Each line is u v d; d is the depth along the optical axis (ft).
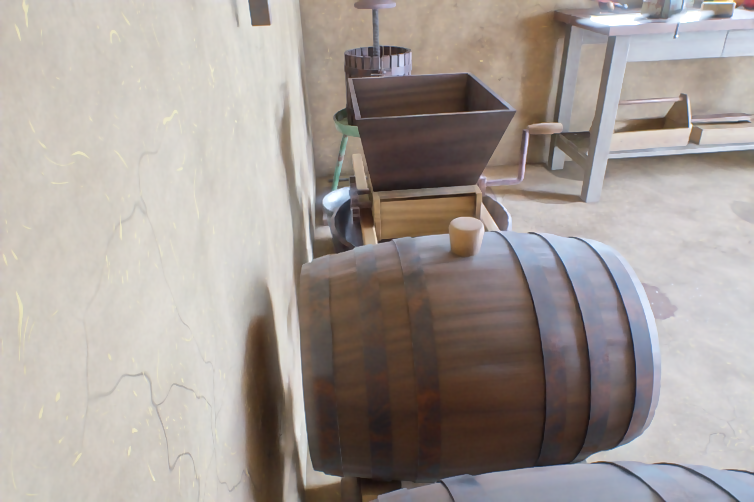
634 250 7.279
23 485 0.714
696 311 6.051
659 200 8.634
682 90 9.816
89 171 0.966
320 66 9.026
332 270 2.474
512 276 2.326
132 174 1.165
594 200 8.633
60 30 0.898
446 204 4.683
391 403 2.164
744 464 4.285
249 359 2.337
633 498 1.392
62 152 0.876
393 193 4.680
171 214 1.410
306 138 7.757
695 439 4.514
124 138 1.135
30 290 0.762
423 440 2.195
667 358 5.392
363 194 5.143
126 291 1.090
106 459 0.952
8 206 0.725
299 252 5.203
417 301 2.241
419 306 2.227
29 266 0.763
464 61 9.203
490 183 5.197
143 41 1.289
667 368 5.267
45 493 0.762
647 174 9.599
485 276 2.323
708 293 6.347
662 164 9.996
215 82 2.038
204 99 1.850
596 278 2.376
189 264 1.540
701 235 7.580
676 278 6.648
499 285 2.286
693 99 9.925
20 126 0.765
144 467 1.116
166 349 1.300
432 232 4.812
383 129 4.017
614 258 2.504
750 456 4.349
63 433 0.820
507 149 10.090
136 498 1.066
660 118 9.172
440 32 8.932
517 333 2.190
